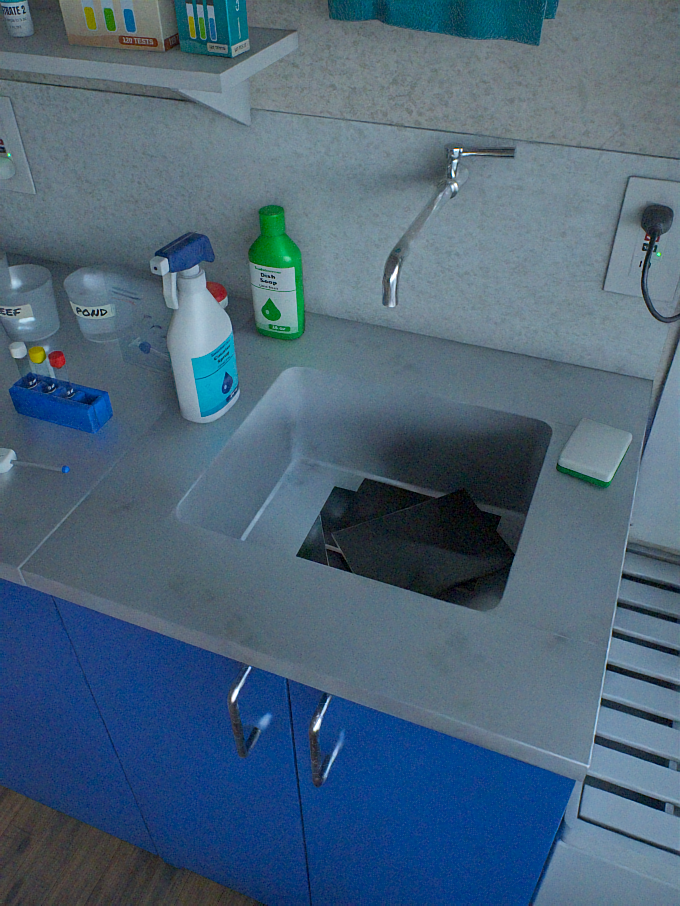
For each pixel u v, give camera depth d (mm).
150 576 819
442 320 1137
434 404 1061
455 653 741
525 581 806
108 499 910
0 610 976
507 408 1028
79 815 1403
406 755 812
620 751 1041
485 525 1077
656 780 972
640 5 816
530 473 1072
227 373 999
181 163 1140
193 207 1181
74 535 865
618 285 999
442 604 785
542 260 1022
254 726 906
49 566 832
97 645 932
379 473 1185
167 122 1107
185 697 928
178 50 899
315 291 1191
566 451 926
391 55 942
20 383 1021
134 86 1100
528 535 855
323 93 1003
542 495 902
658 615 1209
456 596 1016
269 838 1113
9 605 956
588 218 965
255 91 1036
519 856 857
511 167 963
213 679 872
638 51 842
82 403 984
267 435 1101
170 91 1084
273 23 972
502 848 860
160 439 990
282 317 1132
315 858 1093
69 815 1428
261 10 967
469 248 1051
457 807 841
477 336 1132
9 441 991
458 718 690
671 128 876
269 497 1159
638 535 1243
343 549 1046
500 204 997
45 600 909
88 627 910
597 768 985
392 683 718
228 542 854
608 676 1085
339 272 1153
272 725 887
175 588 806
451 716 692
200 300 925
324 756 886
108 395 1006
